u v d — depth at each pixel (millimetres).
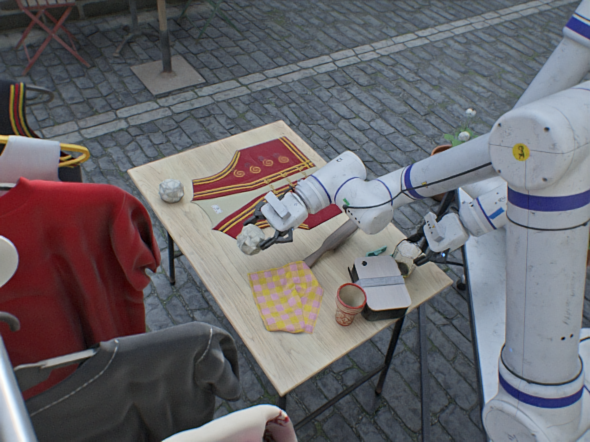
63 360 485
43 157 775
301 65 3726
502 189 1239
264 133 1852
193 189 1592
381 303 1285
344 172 1300
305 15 4364
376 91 3594
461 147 1083
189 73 3434
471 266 1541
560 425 919
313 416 1635
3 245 449
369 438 1828
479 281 1502
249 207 1561
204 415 775
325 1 4636
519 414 936
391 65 3906
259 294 1336
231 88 3393
